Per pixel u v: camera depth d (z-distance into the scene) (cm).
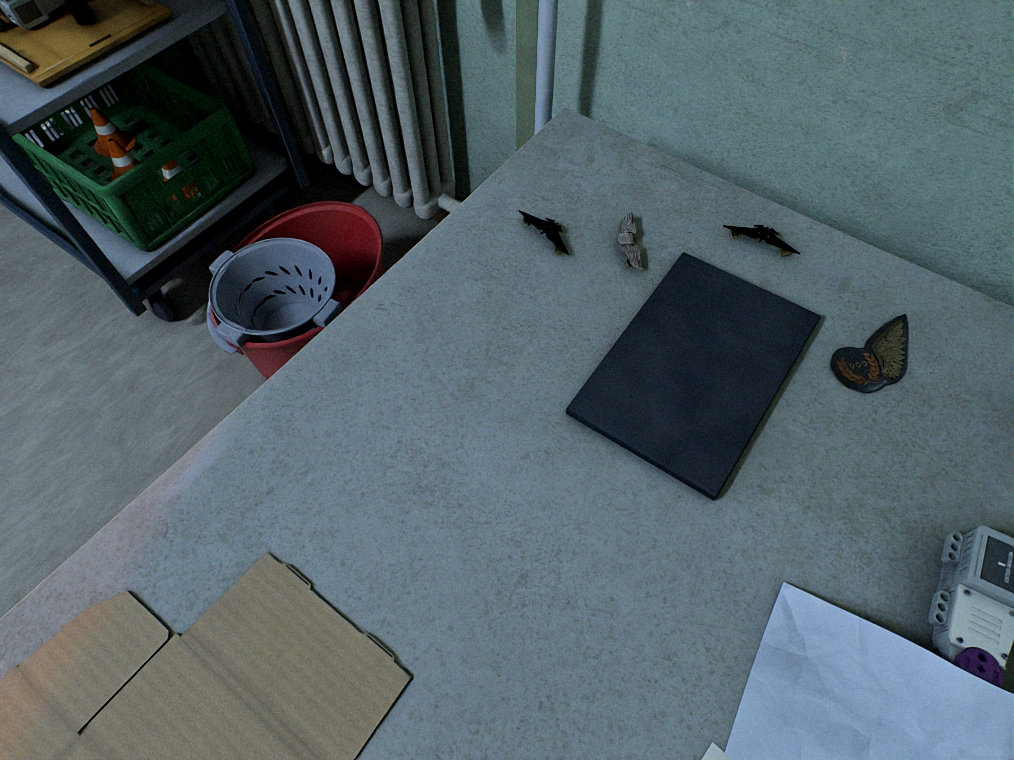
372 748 45.0
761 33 75.2
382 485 54.7
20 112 105.7
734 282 64.0
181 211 138.5
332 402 58.8
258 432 57.3
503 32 115.8
